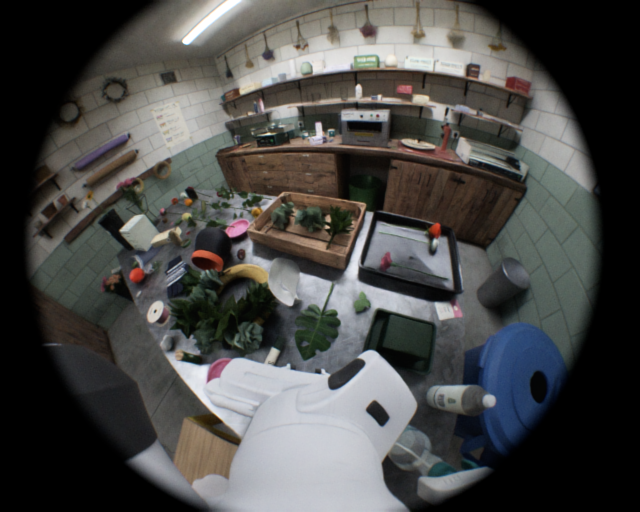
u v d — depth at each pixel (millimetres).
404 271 496
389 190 1633
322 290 496
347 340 384
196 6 453
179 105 1523
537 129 588
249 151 2036
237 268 534
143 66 857
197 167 2161
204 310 388
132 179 728
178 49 946
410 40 848
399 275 489
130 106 985
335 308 451
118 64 569
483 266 1321
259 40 1276
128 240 721
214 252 528
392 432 66
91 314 996
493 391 268
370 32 931
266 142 1908
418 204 1575
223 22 805
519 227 931
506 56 472
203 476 167
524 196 872
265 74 1643
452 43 683
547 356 230
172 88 1321
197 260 554
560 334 328
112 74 616
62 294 678
